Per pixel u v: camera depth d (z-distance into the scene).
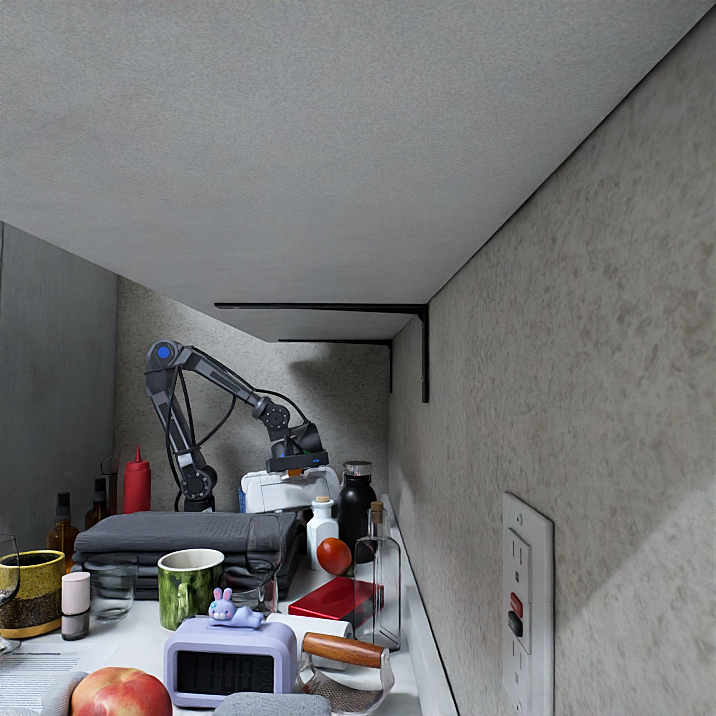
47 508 1.019
